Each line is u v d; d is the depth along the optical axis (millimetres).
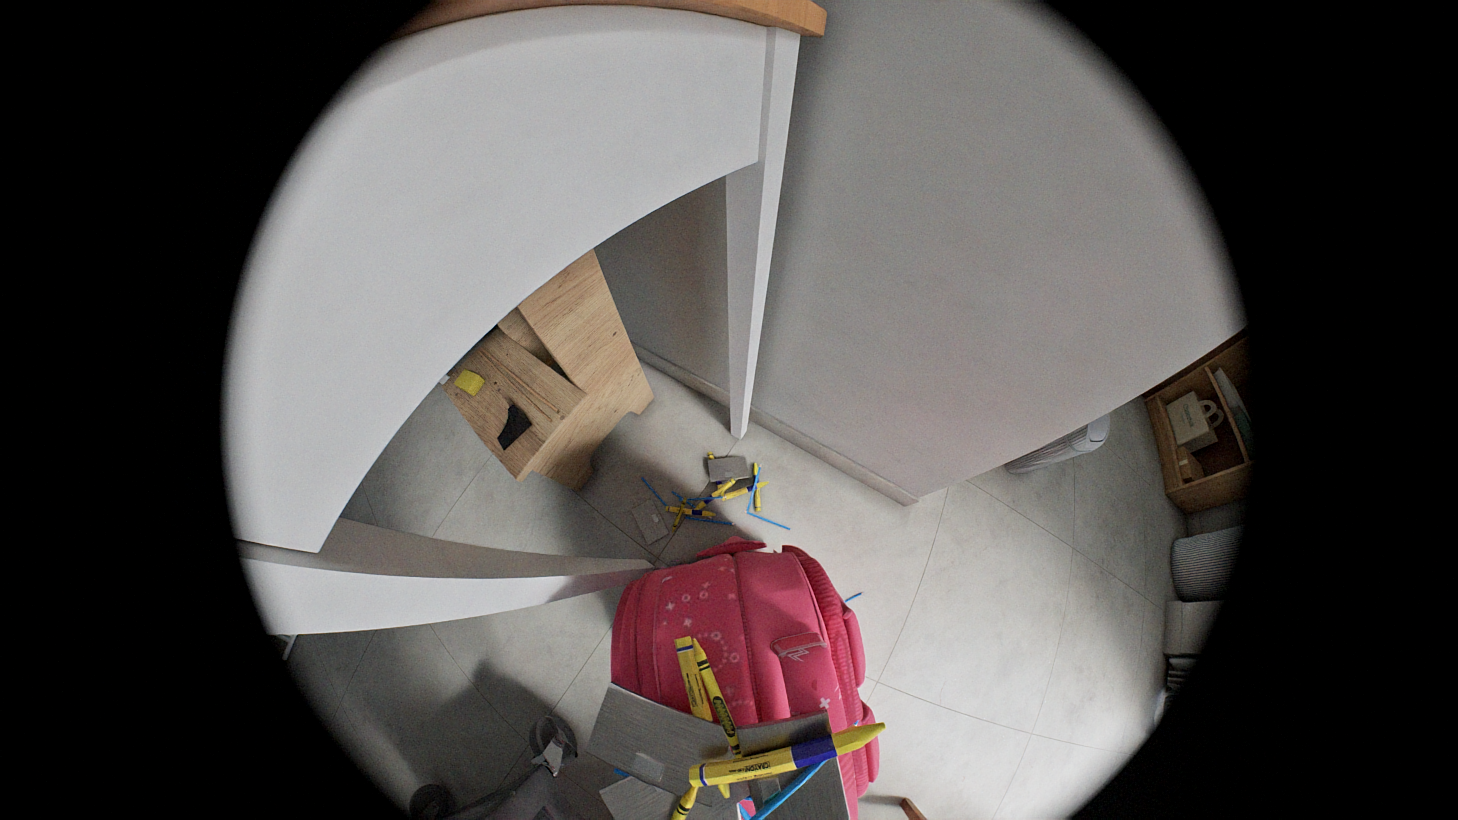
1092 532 602
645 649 218
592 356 499
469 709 373
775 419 693
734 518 650
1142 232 91
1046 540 605
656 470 696
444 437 703
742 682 167
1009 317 224
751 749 113
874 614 548
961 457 424
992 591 553
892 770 365
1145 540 560
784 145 197
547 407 488
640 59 74
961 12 68
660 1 53
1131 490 664
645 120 99
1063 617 491
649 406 778
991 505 663
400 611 83
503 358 542
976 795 293
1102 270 133
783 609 207
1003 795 274
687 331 598
